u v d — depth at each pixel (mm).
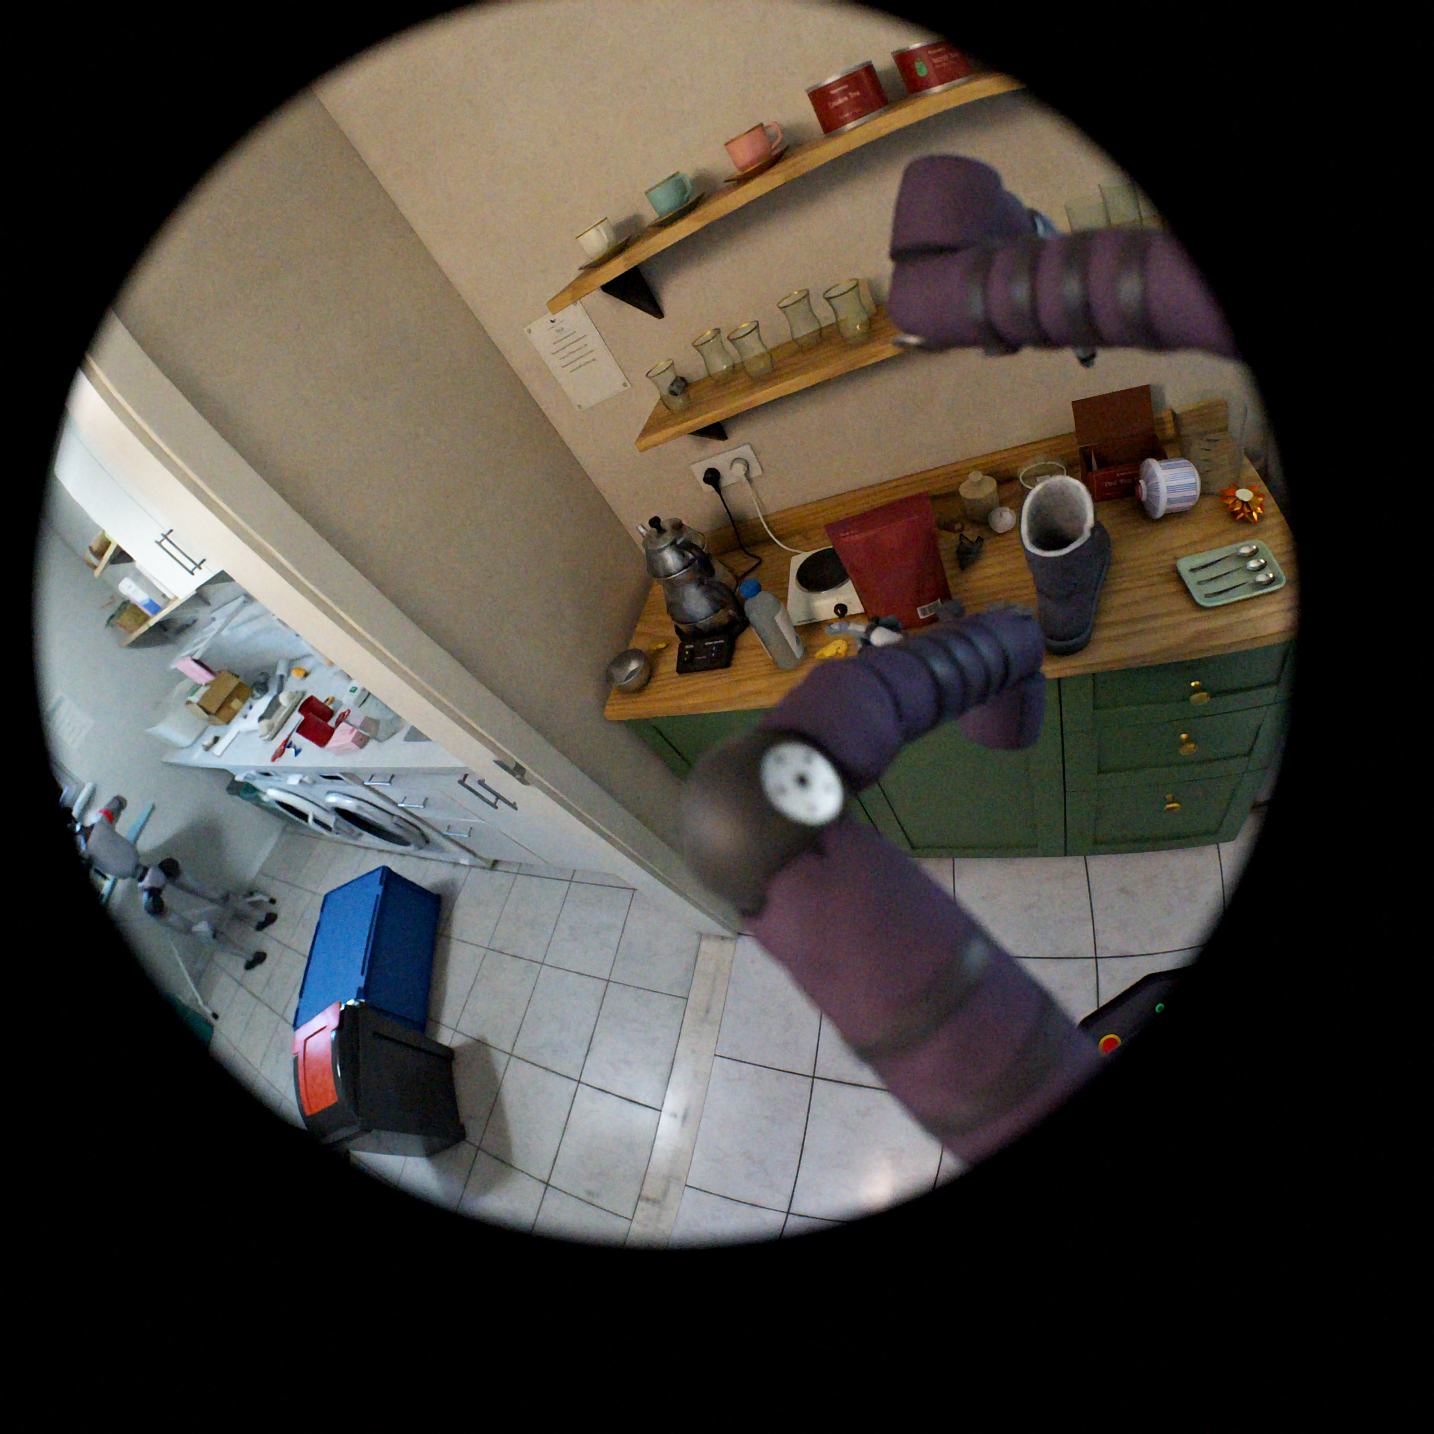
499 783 1096
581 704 1207
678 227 753
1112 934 1115
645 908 1808
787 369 917
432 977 2026
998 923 1271
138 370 584
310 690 2262
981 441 1050
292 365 781
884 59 657
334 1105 1255
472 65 776
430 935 2151
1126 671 762
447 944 2108
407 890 2175
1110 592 791
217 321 687
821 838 260
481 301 1102
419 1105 1466
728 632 1154
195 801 3049
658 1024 1516
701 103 766
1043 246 281
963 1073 210
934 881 269
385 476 897
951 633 441
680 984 1571
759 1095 1264
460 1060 1716
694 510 1368
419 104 836
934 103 562
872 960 235
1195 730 808
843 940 241
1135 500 871
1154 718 815
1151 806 1004
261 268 748
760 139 698
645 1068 1442
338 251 868
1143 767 922
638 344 1093
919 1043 220
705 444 1224
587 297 1047
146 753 2867
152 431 598
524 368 1197
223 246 696
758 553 1330
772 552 1304
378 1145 1323
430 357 1013
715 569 1125
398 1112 1362
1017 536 961
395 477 913
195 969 2779
